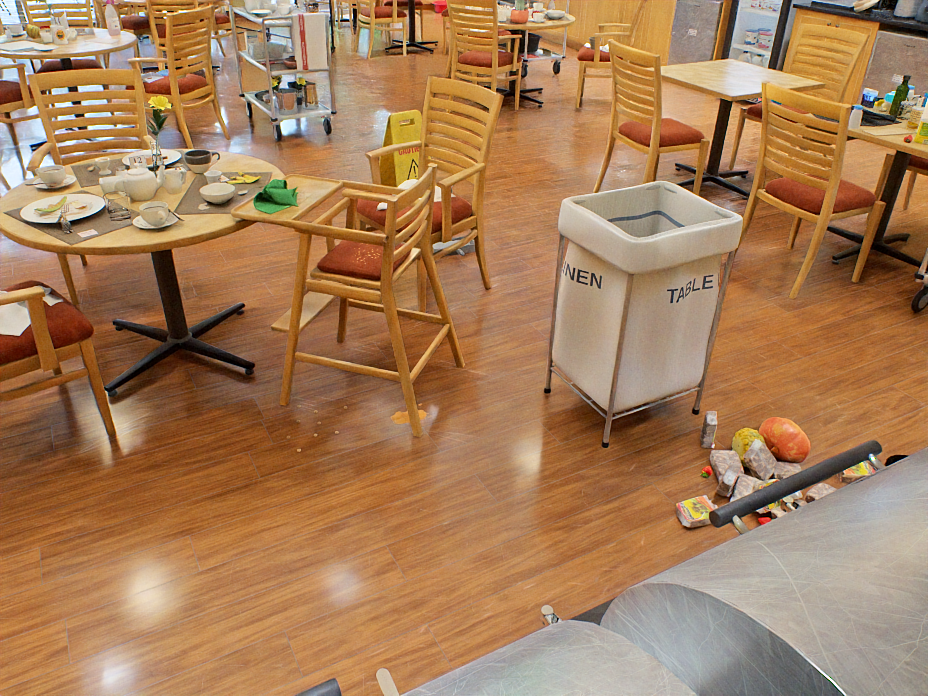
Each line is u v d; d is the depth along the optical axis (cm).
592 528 239.0
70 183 285.2
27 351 240.7
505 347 330.3
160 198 278.4
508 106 680.5
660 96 424.0
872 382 312.9
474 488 253.5
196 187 288.5
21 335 241.3
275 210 262.2
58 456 262.9
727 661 55.8
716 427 269.2
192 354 320.3
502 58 631.7
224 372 309.2
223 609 209.8
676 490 254.8
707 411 293.3
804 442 256.7
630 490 254.3
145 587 215.7
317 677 192.6
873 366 323.4
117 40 530.6
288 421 282.4
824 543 59.9
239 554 226.9
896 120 393.8
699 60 740.5
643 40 805.4
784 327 350.3
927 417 292.9
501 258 407.6
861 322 355.9
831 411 295.0
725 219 246.7
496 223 448.9
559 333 282.9
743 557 60.8
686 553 230.9
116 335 332.0
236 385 301.6
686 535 237.3
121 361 314.6
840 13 605.6
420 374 311.0
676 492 253.9
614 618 69.1
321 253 408.3
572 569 224.6
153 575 219.4
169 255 299.1
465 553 229.1
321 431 277.8
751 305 368.0
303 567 223.1
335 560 225.7
